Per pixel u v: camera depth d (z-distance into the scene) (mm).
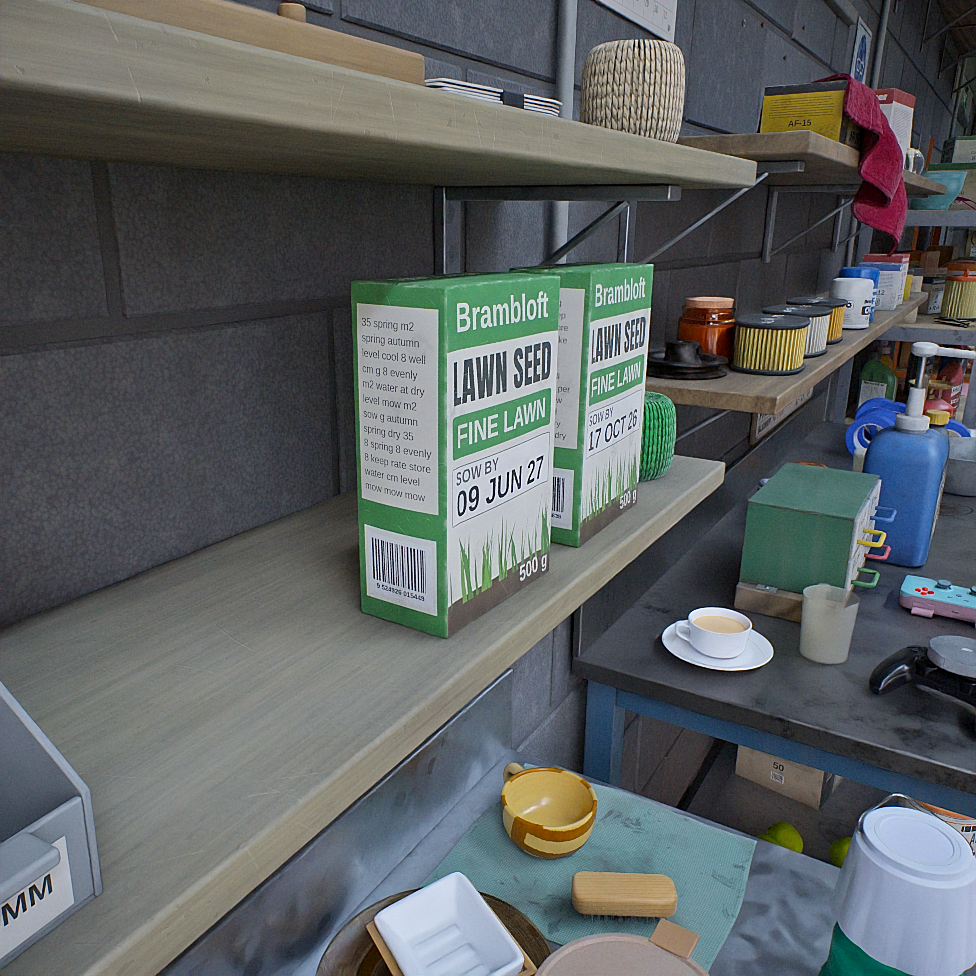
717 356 1148
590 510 623
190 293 566
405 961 696
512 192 736
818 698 1131
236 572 563
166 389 562
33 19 206
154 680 432
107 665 446
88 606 513
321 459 706
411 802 875
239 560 583
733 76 1453
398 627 490
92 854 290
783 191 1753
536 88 909
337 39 336
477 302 448
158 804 342
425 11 729
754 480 2005
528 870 867
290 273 641
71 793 286
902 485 1525
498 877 857
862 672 1198
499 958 705
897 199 1283
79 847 285
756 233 1747
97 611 506
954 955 642
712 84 1371
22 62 205
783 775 1978
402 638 477
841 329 1456
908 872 640
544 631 524
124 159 468
